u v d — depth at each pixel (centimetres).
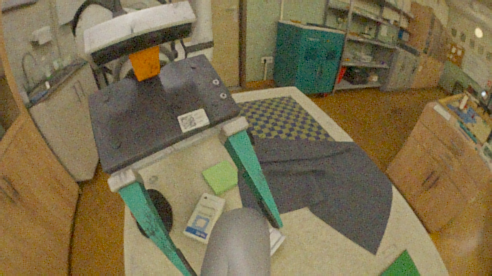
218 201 36.6
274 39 206.5
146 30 10.3
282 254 29.9
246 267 11.2
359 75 234.3
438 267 17.6
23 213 37.9
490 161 29.7
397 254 25.2
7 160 34.2
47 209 60.2
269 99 74.1
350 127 179.0
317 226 34.0
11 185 32.8
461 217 72.4
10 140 38.3
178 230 33.3
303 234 32.9
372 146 155.7
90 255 73.0
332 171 42.9
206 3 32.3
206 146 52.7
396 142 160.2
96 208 100.8
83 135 107.3
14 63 50.4
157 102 15.3
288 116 64.8
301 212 36.9
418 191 87.8
